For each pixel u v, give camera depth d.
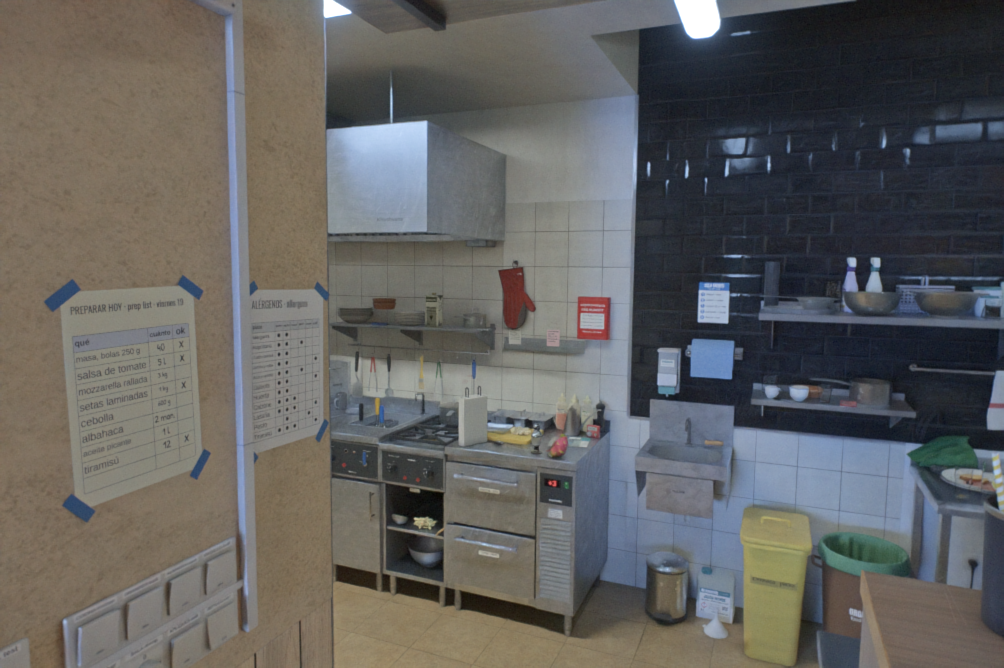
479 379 4.015
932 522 3.135
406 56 2.911
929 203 3.039
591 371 3.734
